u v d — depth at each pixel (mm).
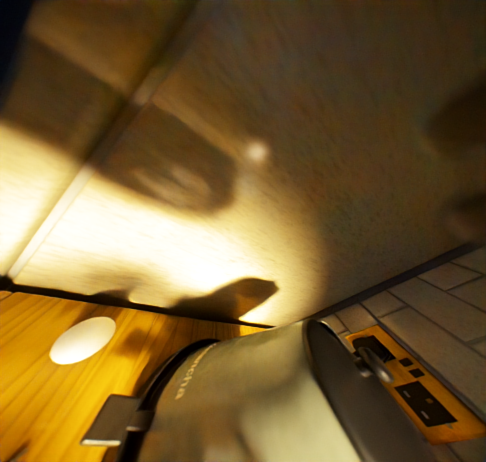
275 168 137
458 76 118
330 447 69
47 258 152
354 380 96
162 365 166
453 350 227
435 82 118
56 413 113
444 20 97
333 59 99
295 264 236
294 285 276
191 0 81
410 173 168
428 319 264
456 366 217
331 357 104
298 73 101
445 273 289
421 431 199
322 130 125
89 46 80
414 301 290
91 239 148
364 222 204
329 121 121
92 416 121
